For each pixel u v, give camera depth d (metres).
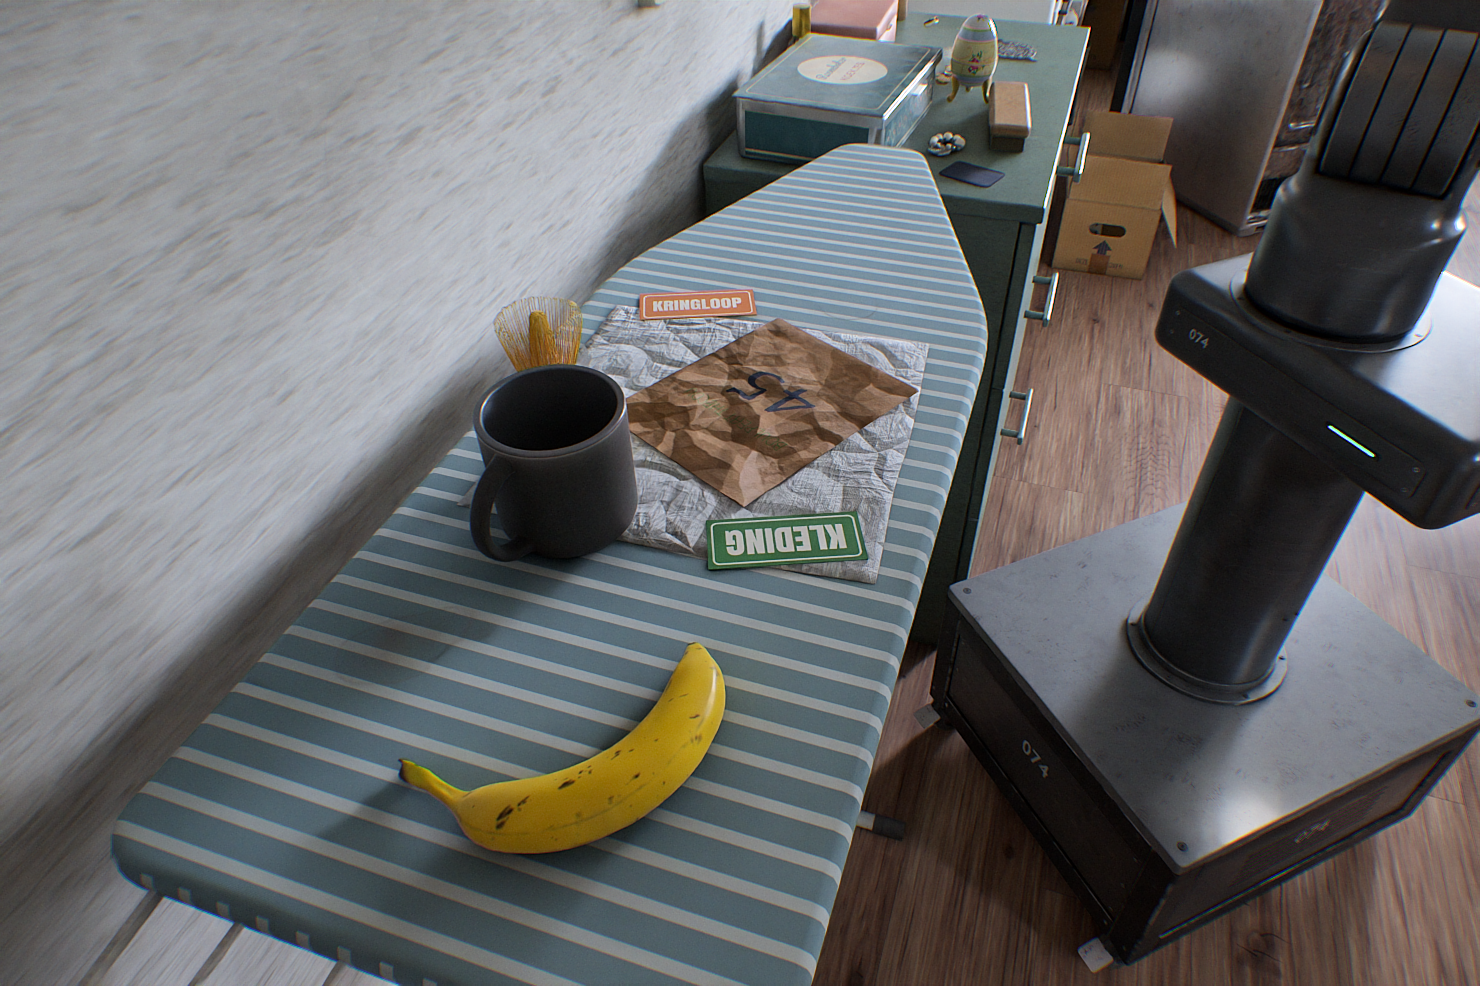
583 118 0.941
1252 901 1.322
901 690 1.593
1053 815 1.269
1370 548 1.836
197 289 0.554
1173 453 2.056
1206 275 0.959
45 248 0.466
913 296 0.855
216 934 0.680
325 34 0.606
